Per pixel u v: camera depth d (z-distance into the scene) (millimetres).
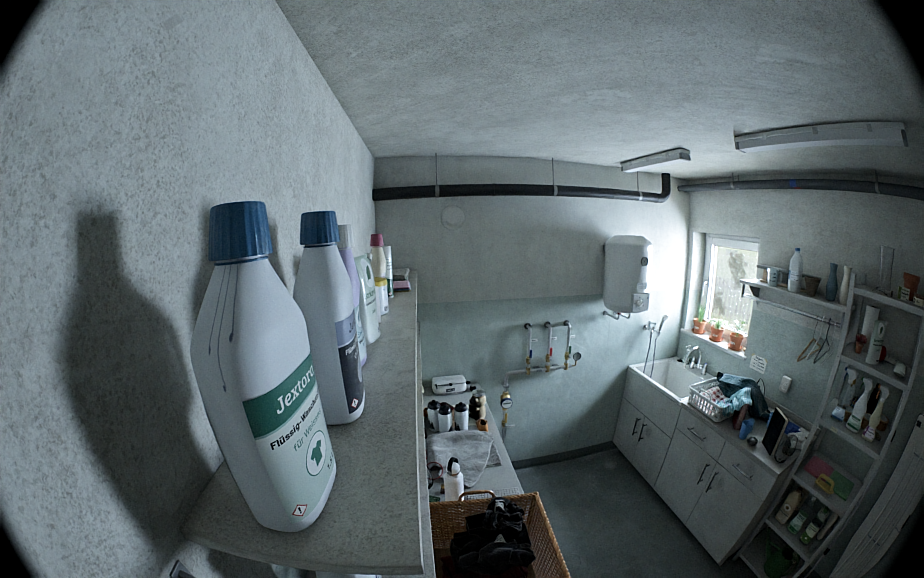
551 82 816
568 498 2053
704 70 532
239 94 332
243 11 264
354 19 469
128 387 163
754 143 833
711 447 1387
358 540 217
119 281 164
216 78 265
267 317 208
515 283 2122
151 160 190
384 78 781
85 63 61
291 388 227
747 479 1046
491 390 2265
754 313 1593
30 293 62
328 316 366
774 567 677
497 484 1246
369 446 358
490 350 2198
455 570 681
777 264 1369
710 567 1062
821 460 779
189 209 267
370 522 240
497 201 1997
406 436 382
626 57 591
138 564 92
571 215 2076
